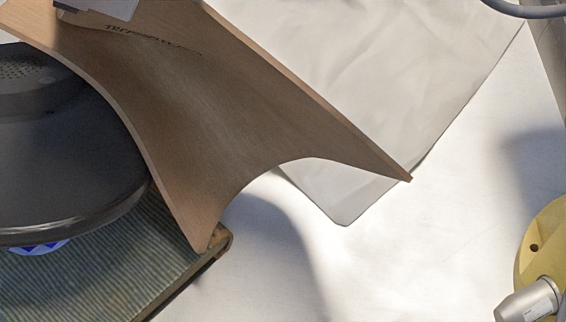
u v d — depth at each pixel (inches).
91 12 24.43
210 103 30.88
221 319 30.79
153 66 30.43
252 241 31.84
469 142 33.33
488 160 33.07
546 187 32.69
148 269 30.15
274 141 30.79
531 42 34.96
